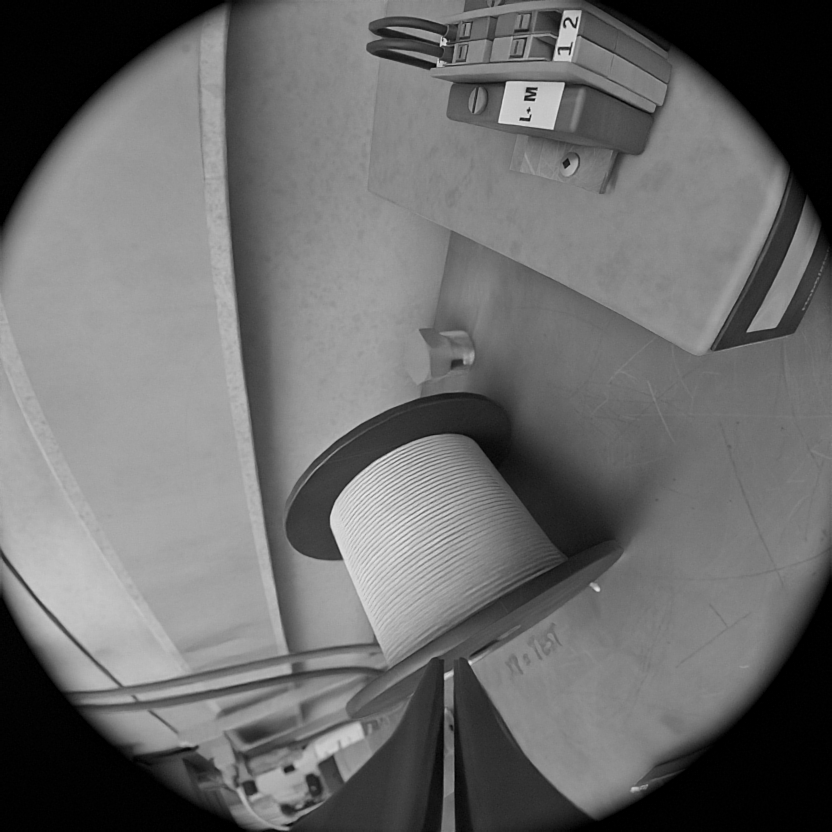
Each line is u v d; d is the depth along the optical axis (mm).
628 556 206
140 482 253
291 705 562
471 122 98
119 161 152
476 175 137
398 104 171
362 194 266
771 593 141
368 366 358
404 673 132
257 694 554
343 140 239
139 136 150
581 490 228
